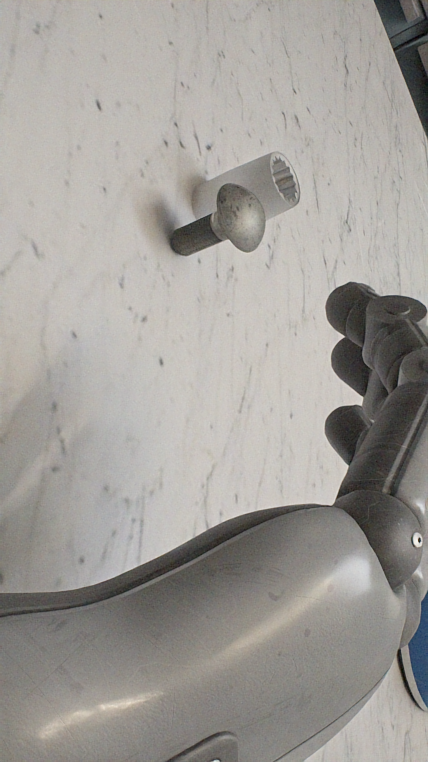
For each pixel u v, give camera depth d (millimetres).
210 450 293
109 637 87
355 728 345
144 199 292
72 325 241
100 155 274
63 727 79
